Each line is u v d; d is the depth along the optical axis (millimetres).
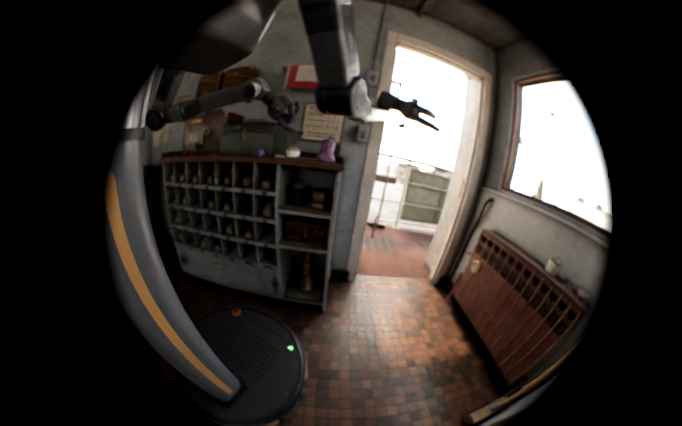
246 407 282
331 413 476
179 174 724
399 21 712
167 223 1146
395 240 2393
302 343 831
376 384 654
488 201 1093
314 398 537
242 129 701
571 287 357
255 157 700
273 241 920
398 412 497
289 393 391
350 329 995
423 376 697
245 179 779
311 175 1118
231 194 919
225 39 134
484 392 519
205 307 815
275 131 736
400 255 2019
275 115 564
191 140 744
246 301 1000
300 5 141
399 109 641
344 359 784
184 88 725
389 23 723
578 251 384
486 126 1033
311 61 833
